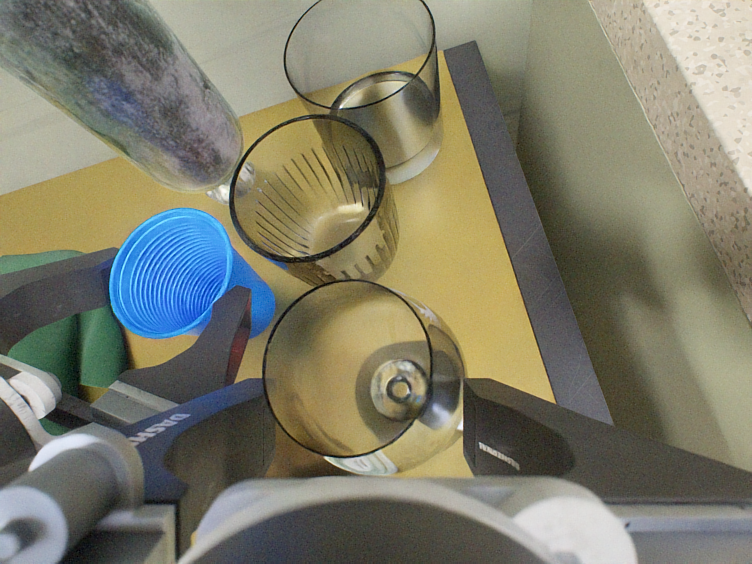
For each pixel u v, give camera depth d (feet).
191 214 0.819
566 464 0.327
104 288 0.811
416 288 0.972
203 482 0.374
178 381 0.574
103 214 1.225
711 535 0.233
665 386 0.975
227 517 0.185
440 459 0.860
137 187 1.228
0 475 0.277
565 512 0.172
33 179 1.421
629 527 0.237
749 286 0.620
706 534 0.234
